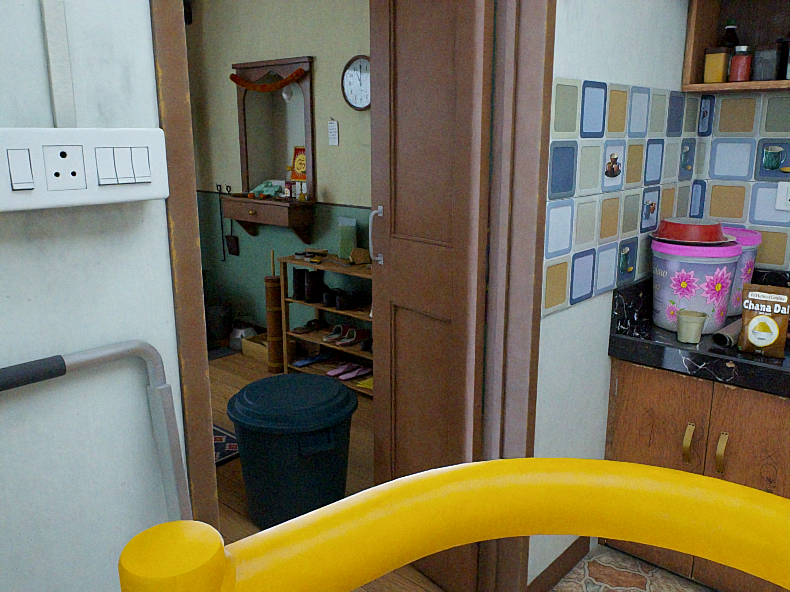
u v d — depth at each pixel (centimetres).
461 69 171.7
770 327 189.1
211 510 106.0
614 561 224.8
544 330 181.5
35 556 87.0
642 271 225.7
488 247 178.2
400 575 217.9
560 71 166.9
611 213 200.5
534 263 170.4
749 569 64.3
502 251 174.7
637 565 222.8
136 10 85.9
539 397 185.3
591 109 181.0
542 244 171.7
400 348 211.2
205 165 463.4
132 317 92.0
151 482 98.1
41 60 78.5
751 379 188.4
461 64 171.5
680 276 209.1
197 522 55.9
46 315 83.4
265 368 408.4
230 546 57.9
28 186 75.1
